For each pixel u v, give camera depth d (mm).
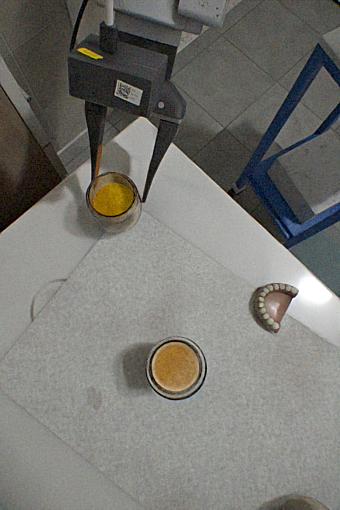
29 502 367
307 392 394
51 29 919
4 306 409
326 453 381
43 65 990
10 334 403
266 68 1483
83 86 254
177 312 409
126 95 251
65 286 412
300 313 417
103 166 451
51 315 404
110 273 417
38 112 1118
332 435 385
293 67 1488
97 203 391
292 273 427
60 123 1244
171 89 324
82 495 369
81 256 425
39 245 426
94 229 432
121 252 423
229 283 418
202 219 439
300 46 1512
